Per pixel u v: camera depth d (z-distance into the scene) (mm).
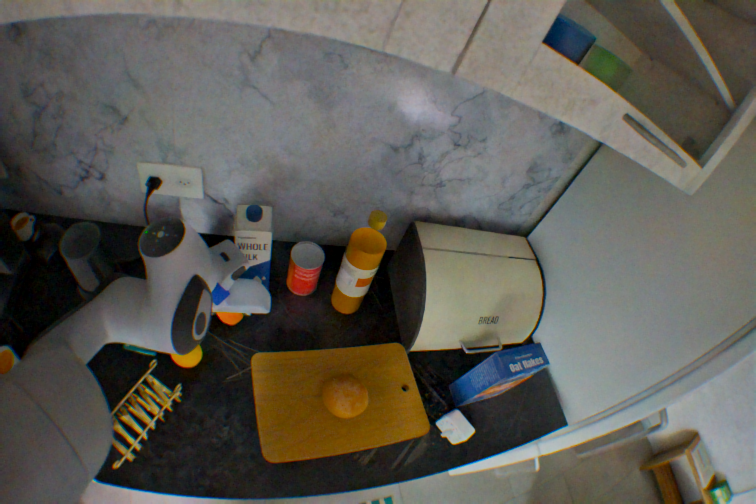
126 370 414
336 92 552
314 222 783
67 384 124
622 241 711
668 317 570
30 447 66
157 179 539
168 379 451
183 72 427
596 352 733
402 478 508
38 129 344
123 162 497
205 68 439
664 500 1291
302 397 540
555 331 874
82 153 436
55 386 113
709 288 489
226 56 438
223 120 523
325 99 557
